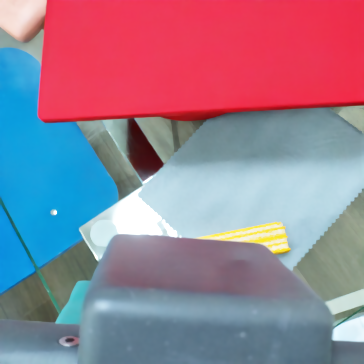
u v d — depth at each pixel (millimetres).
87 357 52
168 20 323
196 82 308
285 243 354
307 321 53
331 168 388
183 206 399
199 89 307
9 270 714
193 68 311
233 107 299
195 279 59
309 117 401
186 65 312
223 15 317
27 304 1160
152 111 307
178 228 395
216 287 56
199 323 52
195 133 413
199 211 396
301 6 310
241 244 83
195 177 404
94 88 319
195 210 397
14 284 705
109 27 329
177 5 325
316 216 380
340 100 289
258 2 316
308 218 381
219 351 53
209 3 321
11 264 716
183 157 410
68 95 320
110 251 70
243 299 54
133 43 323
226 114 413
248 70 305
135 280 56
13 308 1163
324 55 300
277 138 401
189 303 53
